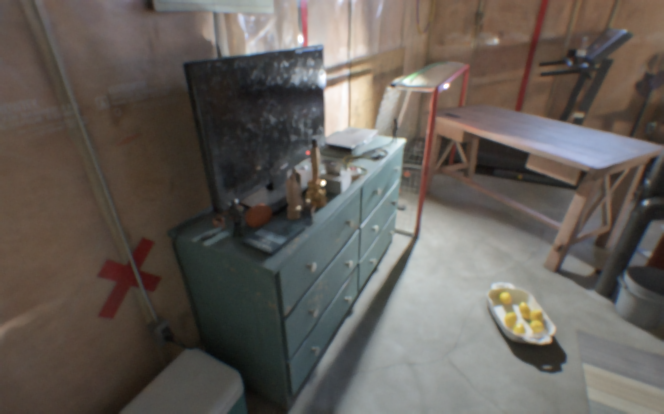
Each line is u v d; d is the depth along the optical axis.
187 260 1.290
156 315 1.321
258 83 1.193
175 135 1.222
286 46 1.674
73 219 0.974
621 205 2.209
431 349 1.692
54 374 1.017
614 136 2.241
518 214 2.834
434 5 3.868
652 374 1.548
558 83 3.642
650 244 2.431
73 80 0.910
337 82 2.216
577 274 2.163
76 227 0.982
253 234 1.189
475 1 3.674
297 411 1.435
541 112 3.825
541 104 3.787
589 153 1.973
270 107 1.282
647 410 1.407
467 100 4.142
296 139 1.493
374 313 1.906
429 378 1.556
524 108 3.877
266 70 1.217
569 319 1.844
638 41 3.198
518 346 1.699
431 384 1.530
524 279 2.131
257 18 1.458
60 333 1.009
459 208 2.941
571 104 3.584
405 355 1.665
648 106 3.365
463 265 2.262
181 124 1.238
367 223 1.801
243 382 1.524
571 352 1.663
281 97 1.330
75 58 0.893
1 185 0.820
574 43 3.444
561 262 2.165
